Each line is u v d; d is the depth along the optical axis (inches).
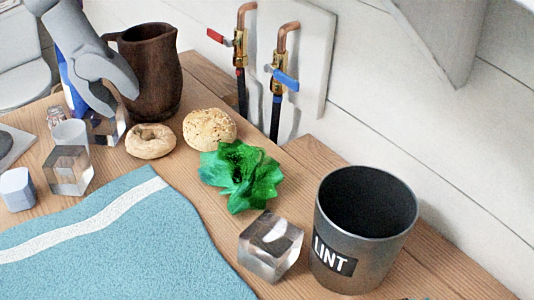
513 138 17.22
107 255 20.66
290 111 31.80
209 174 25.37
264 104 34.45
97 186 24.97
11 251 19.81
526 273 18.44
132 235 21.92
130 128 29.99
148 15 48.53
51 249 20.46
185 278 20.01
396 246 17.23
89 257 20.41
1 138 26.24
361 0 21.83
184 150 28.27
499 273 20.26
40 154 27.06
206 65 38.34
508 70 16.10
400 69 21.71
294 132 32.43
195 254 21.19
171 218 23.10
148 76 27.74
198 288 19.60
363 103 25.12
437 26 13.48
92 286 18.98
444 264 21.40
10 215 22.19
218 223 23.30
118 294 18.82
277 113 29.45
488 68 17.09
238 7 30.62
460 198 21.34
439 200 22.73
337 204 21.38
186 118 28.71
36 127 29.62
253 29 30.17
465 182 20.70
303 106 28.86
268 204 24.68
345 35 24.08
